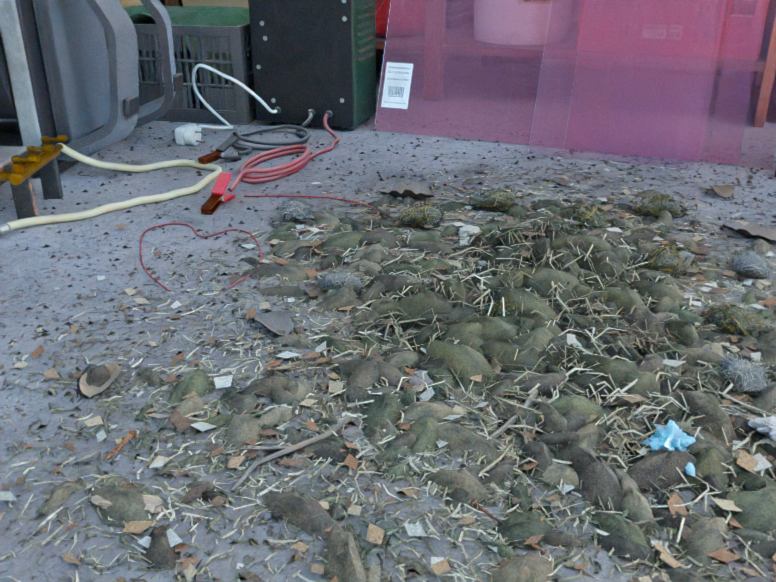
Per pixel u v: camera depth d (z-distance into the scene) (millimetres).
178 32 1721
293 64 1686
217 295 983
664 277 999
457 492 638
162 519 619
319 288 1001
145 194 1341
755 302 962
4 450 699
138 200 1283
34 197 1212
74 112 1422
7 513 625
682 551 581
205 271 1049
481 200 1253
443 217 1233
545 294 946
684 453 663
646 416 745
